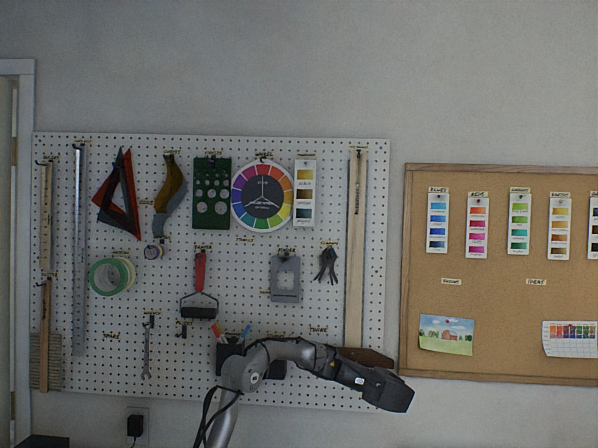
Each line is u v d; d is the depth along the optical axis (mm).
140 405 1557
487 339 1442
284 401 1491
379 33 1459
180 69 1515
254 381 1071
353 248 1446
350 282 1451
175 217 1505
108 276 1529
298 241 1473
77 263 1523
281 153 1471
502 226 1430
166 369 1522
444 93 1447
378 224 1451
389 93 1461
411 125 1458
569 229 1406
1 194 1520
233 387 1084
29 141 1552
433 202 1438
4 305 1550
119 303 1528
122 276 1433
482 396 1462
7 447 1579
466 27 1436
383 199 1447
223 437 1039
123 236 1521
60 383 1529
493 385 1458
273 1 1484
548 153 1426
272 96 1492
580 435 1440
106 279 1507
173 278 1511
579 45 1410
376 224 1451
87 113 1545
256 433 1526
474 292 1442
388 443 1490
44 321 1525
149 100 1527
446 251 1438
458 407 1469
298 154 1466
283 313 1484
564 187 1411
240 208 1475
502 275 1433
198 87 1512
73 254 1562
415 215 1450
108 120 1540
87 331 1542
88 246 1532
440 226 1438
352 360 1447
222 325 1501
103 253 1528
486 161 1442
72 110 1549
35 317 1554
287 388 1489
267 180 1462
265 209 1466
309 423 1510
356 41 1466
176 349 1516
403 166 1463
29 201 1558
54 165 1535
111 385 1538
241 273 1492
